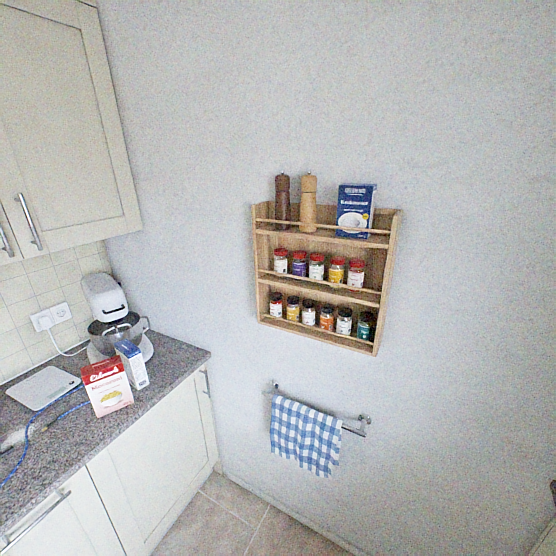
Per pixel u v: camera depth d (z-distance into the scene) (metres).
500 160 0.596
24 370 1.219
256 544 1.405
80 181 0.986
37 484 0.798
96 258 1.395
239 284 1.085
